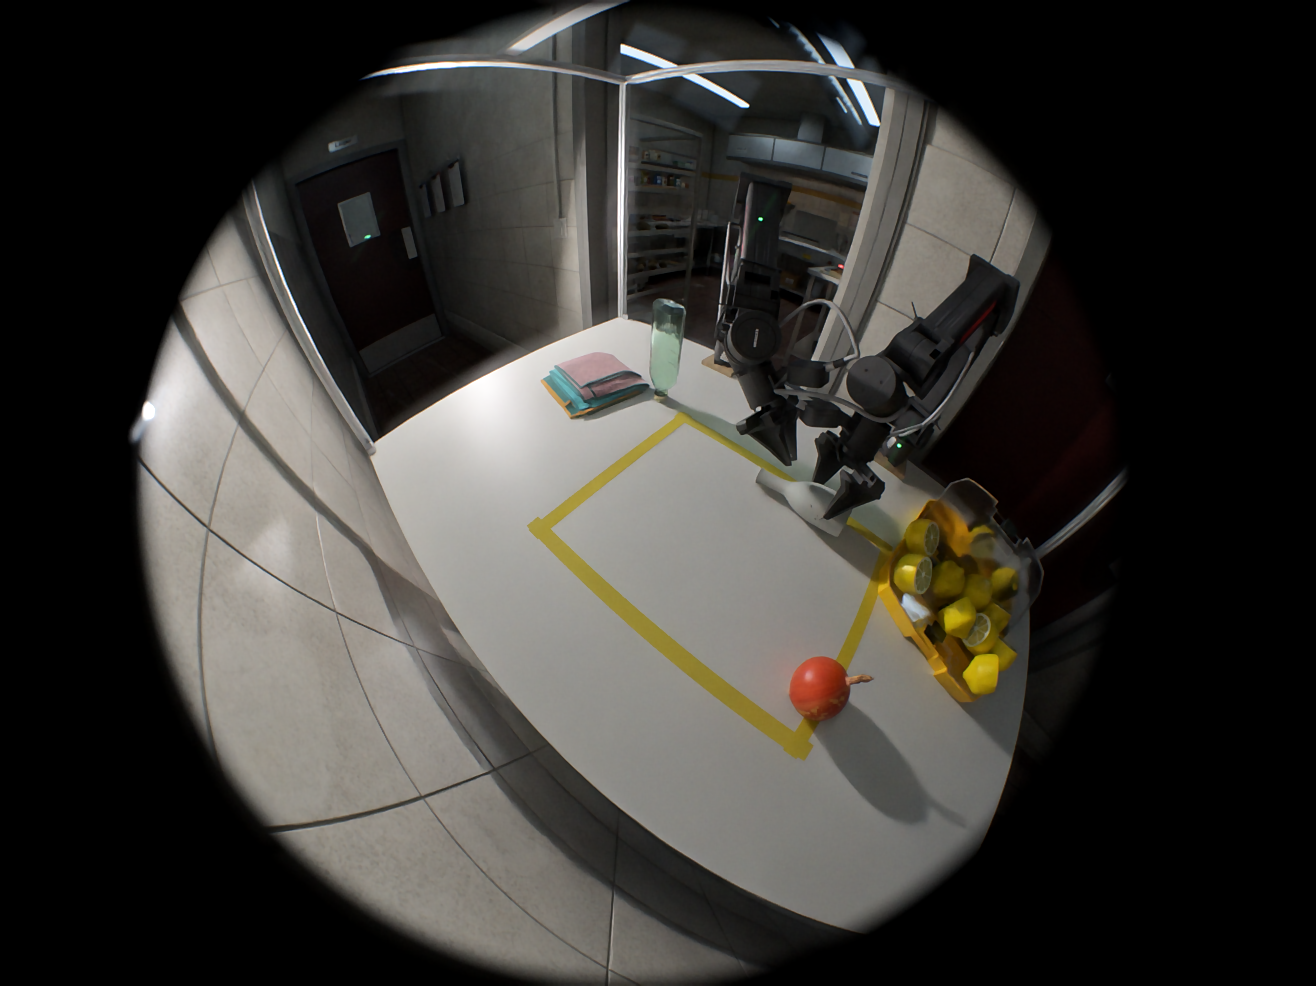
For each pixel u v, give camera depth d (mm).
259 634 127
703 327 2830
